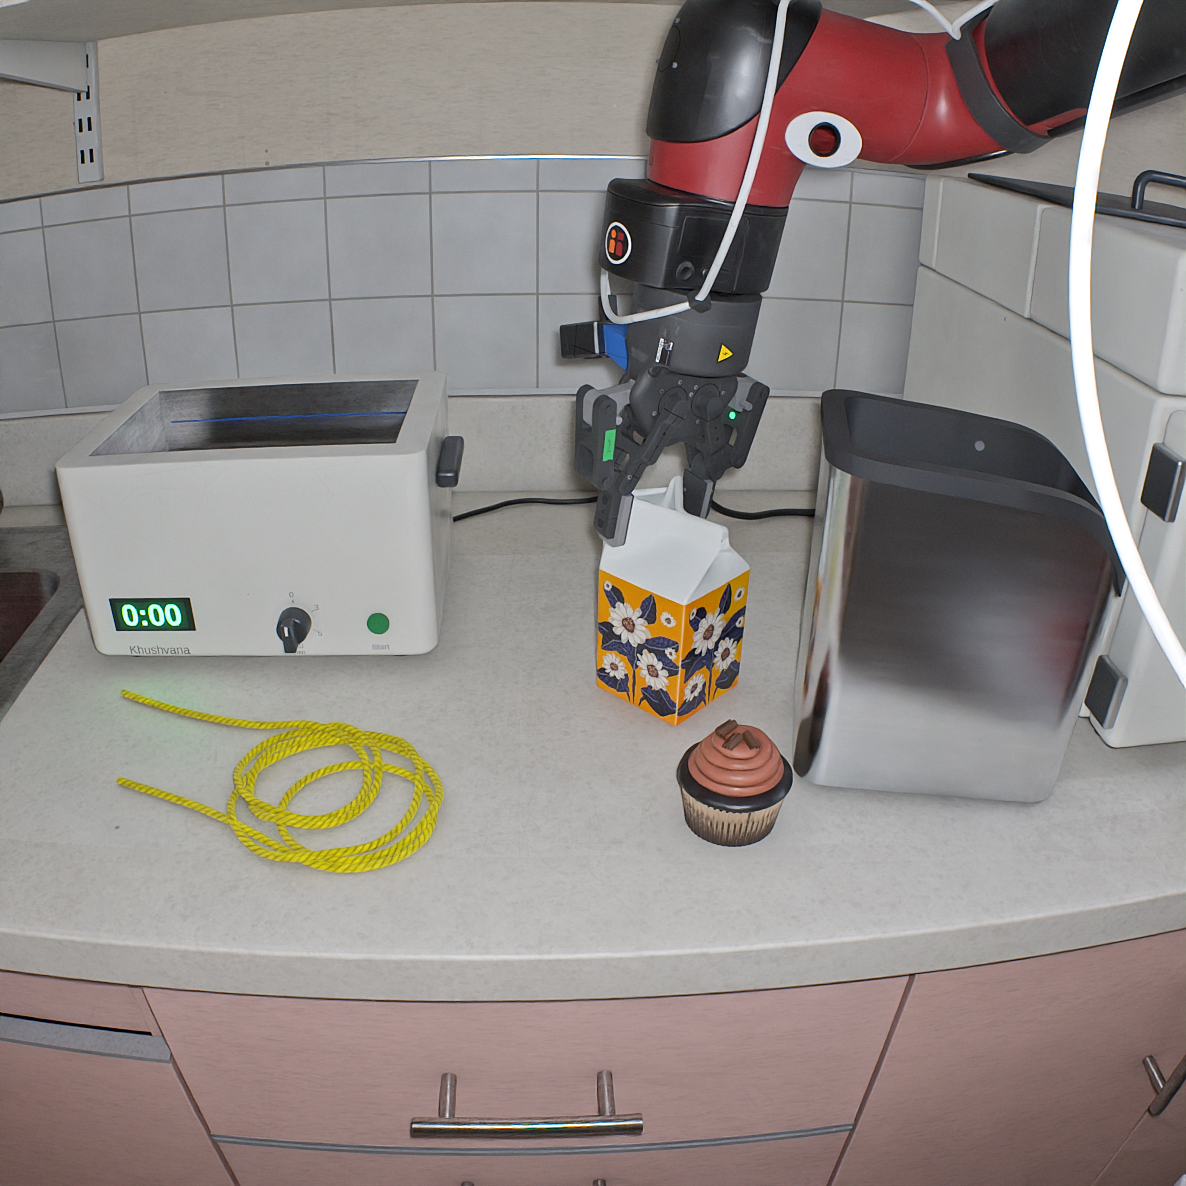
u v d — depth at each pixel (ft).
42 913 1.554
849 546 1.694
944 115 1.611
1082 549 1.604
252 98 2.678
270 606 2.222
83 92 2.562
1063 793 1.915
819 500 1.904
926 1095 2.001
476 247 2.931
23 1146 2.016
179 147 2.726
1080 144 2.851
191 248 2.857
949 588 1.690
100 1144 1.988
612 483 1.959
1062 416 2.088
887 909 1.648
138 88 2.619
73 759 1.958
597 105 2.769
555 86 2.734
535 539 2.965
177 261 2.872
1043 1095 2.073
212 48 2.587
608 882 1.719
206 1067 1.810
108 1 1.734
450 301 3.007
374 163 2.783
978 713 1.798
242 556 2.158
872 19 2.657
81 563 2.140
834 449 1.641
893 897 1.674
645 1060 1.835
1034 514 1.593
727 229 1.518
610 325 2.052
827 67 1.525
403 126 2.763
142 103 2.644
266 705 2.175
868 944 1.601
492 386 3.148
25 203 2.720
